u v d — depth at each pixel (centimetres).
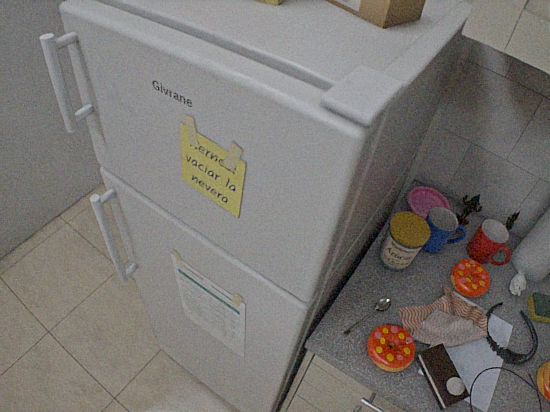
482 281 89.4
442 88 82.7
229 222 64.1
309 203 49.8
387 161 61.4
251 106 45.7
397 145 62.6
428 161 109.3
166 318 123.4
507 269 96.4
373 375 75.5
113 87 61.0
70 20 57.2
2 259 182.9
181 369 159.1
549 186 90.9
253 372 104.5
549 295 91.7
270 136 46.8
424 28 60.1
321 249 54.2
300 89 43.4
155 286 109.4
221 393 144.6
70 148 190.9
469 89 90.1
